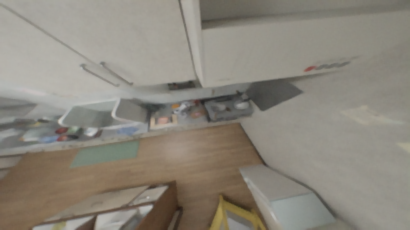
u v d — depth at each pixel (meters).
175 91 0.912
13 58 0.245
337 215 0.593
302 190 0.677
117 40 0.241
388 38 0.237
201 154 1.431
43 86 0.351
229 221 0.847
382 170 0.368
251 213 0.947
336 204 0.576
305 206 0.599
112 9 0.187
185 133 1.673
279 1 0.204
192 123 0.991
